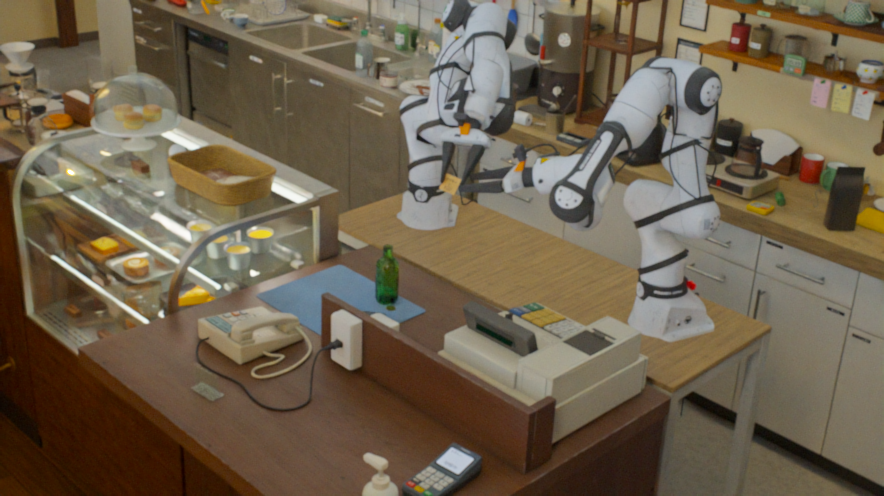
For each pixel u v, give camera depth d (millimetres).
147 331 2793
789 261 3725
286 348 2745
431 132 3275
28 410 3814
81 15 8315
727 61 4247
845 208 3617
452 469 2278
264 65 5408
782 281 3765
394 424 2471
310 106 5230
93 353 2689
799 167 4148
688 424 4131
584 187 2521
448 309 2963
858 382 3663
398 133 4824
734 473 3168
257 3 6011
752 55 4022
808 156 4051
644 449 2613
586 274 3221
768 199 3875
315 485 2265
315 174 5347
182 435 2428
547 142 4335
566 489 2417
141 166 3245
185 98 6111
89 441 3505
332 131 5159
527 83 4868
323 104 5154
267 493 2237
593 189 2534
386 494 2045
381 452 2375
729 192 3892
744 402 3075
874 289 3533
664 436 2746
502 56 3039
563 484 2401
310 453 2362
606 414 2544
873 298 3544
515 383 2436
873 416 3658
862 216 3738
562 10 4468
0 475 3699
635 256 4196
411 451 2383
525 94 4854
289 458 2343
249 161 3211
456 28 3200
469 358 2518
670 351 2843
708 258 3957
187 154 3228
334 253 3225
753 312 3882
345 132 5091
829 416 3789
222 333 2698
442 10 5266
